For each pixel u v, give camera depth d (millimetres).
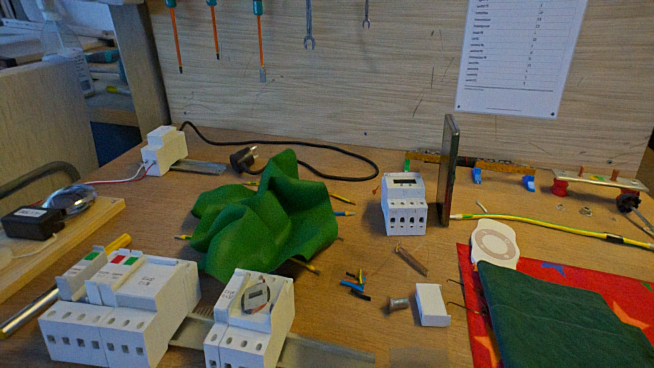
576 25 657
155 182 704
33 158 880
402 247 545
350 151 816
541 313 436
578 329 422
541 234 582
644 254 558
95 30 1644
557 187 675
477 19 686
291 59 807
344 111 820
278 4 770
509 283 471
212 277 497
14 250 537
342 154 802
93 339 389
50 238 554
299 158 785
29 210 558
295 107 847
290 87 832
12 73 819
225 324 373
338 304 456
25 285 504
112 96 1083
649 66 659
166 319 404
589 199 670
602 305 460
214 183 698
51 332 398
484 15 682
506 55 697
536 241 568
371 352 404
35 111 868
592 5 644
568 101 703
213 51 847
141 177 720
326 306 453
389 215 551
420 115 780
